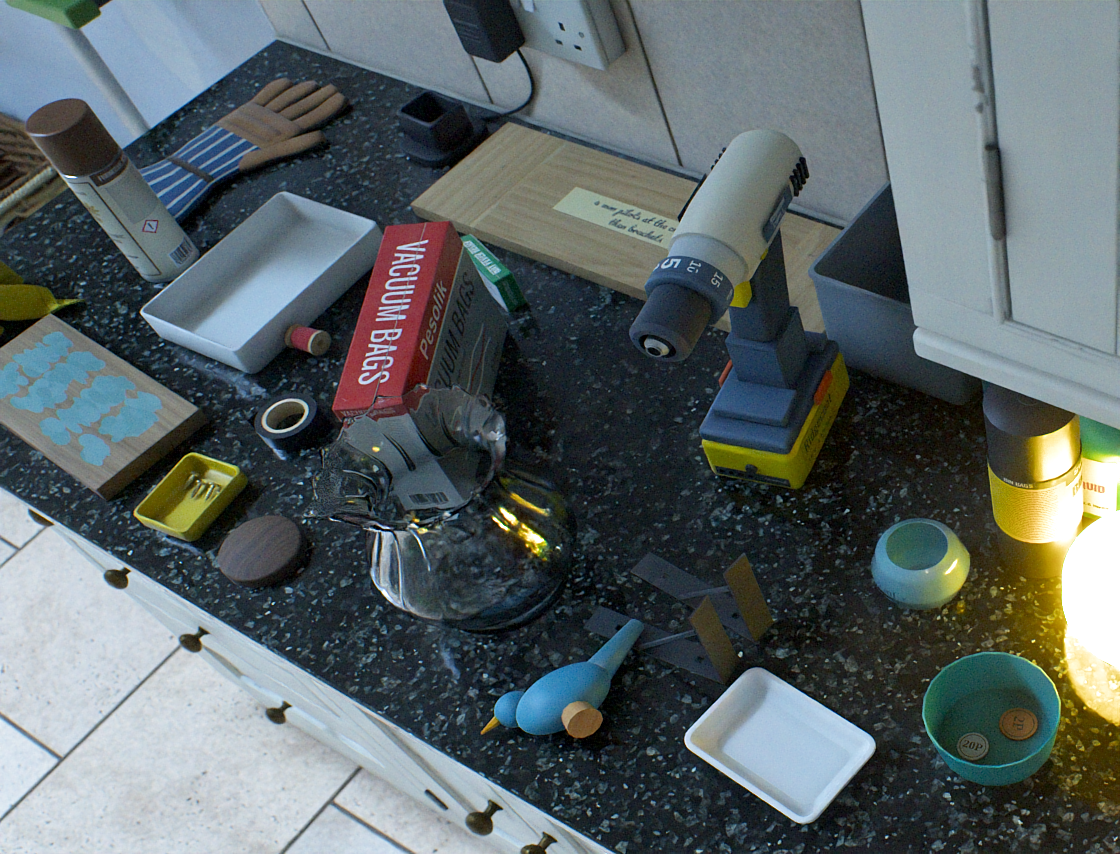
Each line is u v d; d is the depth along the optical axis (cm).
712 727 99.6
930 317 77.7
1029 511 97.6
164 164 147.4
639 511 113.6
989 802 94.9
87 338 130.0
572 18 124.4
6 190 220.3
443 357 113.0
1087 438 100.9
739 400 110.2
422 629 107.9
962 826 93.9
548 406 121.9
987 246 69.8
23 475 122.0
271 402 122.6
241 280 135.8
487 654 105.9
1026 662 96.3
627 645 103.5
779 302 106.6
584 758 99.6
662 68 129.3
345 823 191.6
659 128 137.4
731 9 117.6
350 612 109.5
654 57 128.6
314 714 177.2
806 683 102.0
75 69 209.1
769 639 104.7
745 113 128.2
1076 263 67.4
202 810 194.6
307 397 122.6
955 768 94.8
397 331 109.0
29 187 220.7
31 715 207.1
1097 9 54.5
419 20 144.8
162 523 114.6
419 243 115.5
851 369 121.6
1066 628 103.2
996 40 58.6
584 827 96.2
